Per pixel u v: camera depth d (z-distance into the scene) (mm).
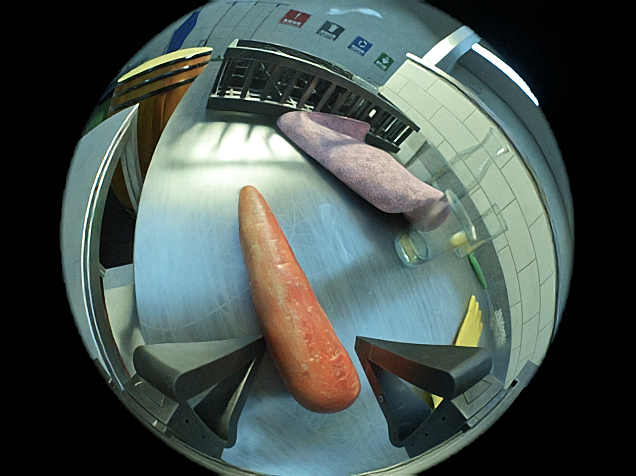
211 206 125
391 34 1142
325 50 1461
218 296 100
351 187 208
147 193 99
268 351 98
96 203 79
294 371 70
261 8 512
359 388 73
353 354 122
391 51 1492
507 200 319
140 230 87
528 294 232
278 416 74
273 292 87
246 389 59
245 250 102
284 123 208
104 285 353
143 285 75
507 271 328
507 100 817
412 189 189
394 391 55
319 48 1416
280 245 103
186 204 116
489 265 377
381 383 61
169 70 223
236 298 105
